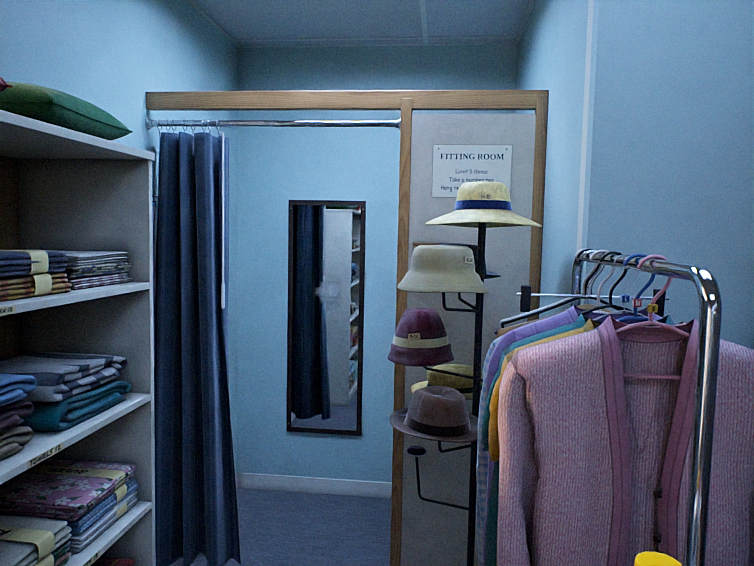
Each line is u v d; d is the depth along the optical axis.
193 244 2.431
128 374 1.655
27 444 1.247
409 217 2.281
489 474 1.204
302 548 2.910
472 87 3.252
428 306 2.300
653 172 1.506
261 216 3.439
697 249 1.509
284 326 3.475
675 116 1.490
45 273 1.260
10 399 1.168
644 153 1.505
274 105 2.305
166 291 2.372
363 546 2.941
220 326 2.460
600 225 1.531
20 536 1.282
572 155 1.748
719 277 1.508
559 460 0.950
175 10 2.596
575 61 1.745
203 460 2.549
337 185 3.376
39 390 1.300
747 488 0.918
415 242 2.275
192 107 2.342
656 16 1.477
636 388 0.972
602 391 0.943
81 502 1.412
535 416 0.951
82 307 1.655
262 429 3.539
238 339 3.513
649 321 0.938
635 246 1.525
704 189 1.496
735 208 1.491
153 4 2.402
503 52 3.220
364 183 3.358
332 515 3.256
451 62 3.254
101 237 1.632
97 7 2.021
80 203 1.632
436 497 2.355
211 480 2.393
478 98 2.218
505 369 0.976
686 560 0.758
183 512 2.432
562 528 0.956
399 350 1.828
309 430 3.491
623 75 1.496
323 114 3.354
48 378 1.317
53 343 1.673
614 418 0.943
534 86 2.557
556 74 2.045
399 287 1.698
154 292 2.357
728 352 0.918
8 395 1.159
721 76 1.471
